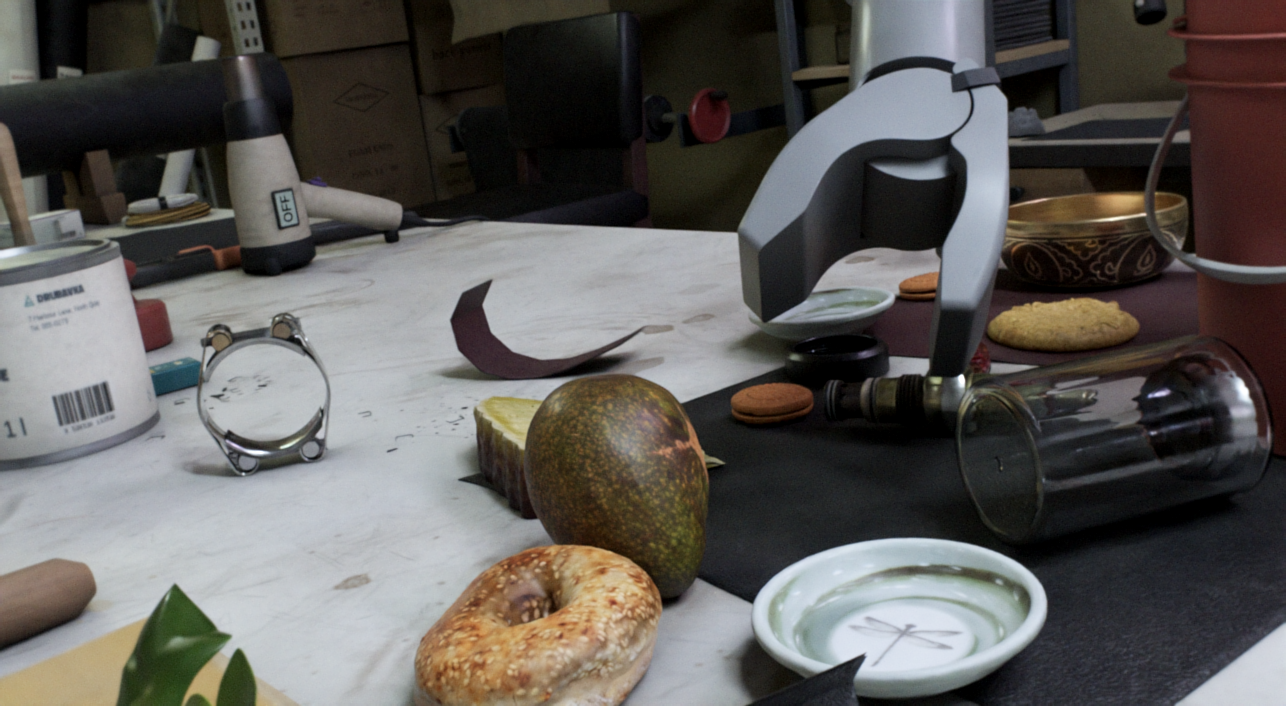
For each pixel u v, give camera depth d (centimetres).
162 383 94.3
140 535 65.6
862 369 74.0
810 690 34.8
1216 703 38.5
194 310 127.5
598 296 108.1
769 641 41.2
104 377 81.8
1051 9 275.1
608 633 42.1
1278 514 50.3
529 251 135.2
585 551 46.9
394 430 77.8
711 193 367.5
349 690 46.6
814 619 44.8
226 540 63.3
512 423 65.0
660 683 44.1
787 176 55.7
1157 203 92.6
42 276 78.5
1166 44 258.7
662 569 48.4
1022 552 50.0
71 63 373.5
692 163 370.0
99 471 77.7
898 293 94.9
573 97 250.4
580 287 112.9
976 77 56.5
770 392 70.1
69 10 371.4
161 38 365.7
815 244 58.5
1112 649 42.1
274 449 73.0
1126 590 45.9
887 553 46.7
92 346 81.0
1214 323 57.3
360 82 386.3
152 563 61.6
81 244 87.7
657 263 119.0
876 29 61.0
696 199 372.8
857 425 67.1
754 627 42.4
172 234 192.6
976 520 53.4
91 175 219.2
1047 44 264.2
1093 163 214.9
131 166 360.3
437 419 78.9
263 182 139.7
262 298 129.0
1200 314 59.4
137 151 226.5
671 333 92.2
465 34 350.1
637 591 44.4
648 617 43.8
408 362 94.3
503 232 150.8
